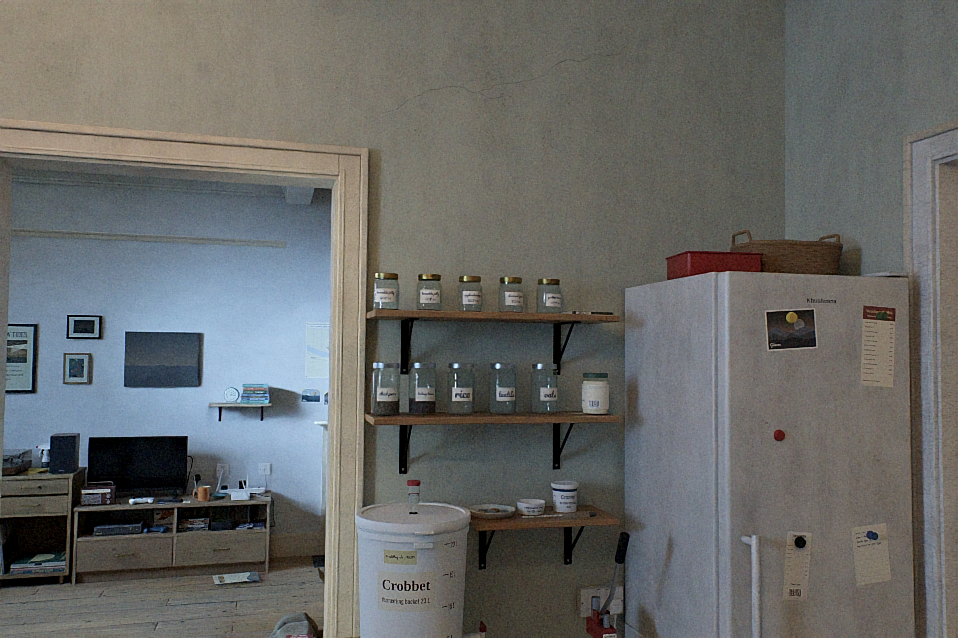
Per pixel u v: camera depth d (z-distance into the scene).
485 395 2.479
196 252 5.911
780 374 2.032
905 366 2.127
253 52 2.341
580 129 2.591
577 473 2.545
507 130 2.528
